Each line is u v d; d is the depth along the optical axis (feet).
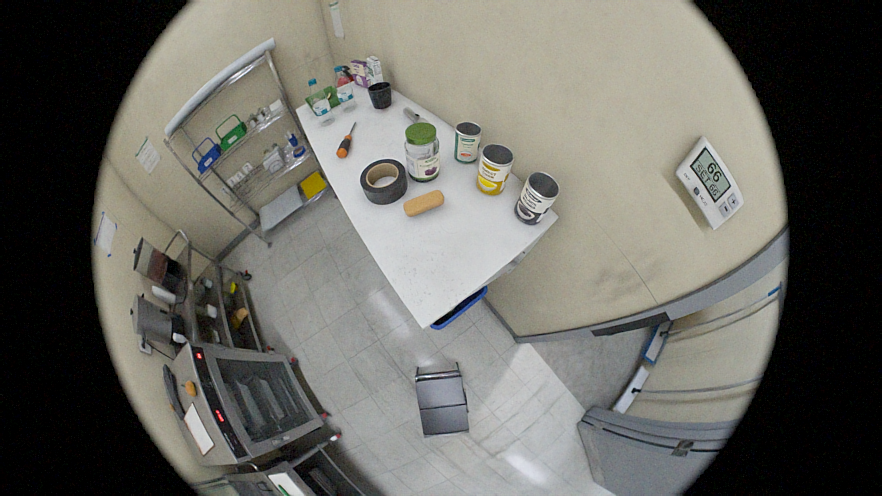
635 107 0.653
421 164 1.611
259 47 2.017
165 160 1.840
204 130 2.552
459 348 4.590
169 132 1.416
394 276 1.476
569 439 3.294
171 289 2.100
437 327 2.793
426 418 3.276
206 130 2.607
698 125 0.354
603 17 0.408
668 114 0.495
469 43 1.231
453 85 1.737
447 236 1.606
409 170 1.743
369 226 1.646
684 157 0.530
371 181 1.773
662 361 3.079
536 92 1.147
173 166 2.194
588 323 2.010
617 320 1.521
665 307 0.958
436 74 1.795
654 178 0.777
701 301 0.623
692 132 0.411
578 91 0.896
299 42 2.848
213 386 1.359
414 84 2.200
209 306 2.945
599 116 0.890
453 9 1.030
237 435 1.115
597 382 3.942
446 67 1.623
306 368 4.225
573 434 3.348
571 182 1.383
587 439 2.932
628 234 1.136
